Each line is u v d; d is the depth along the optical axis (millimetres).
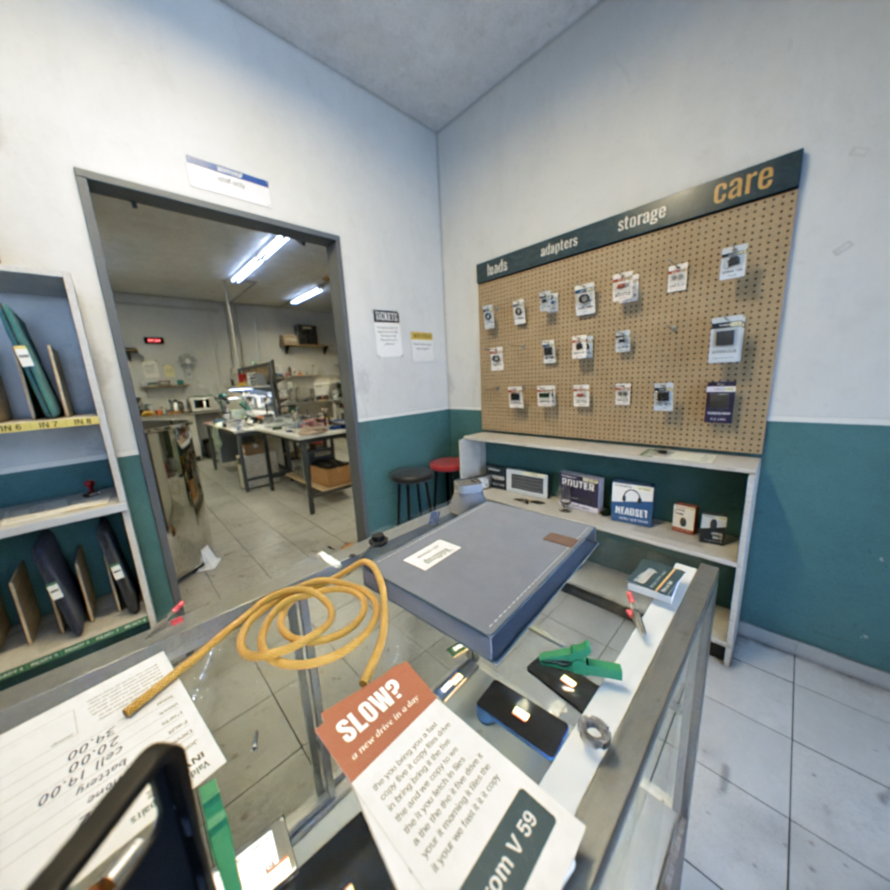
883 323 1174
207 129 1513
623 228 1644
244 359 7030
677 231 1511
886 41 1077
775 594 1502
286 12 1555
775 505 1452
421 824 246
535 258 1984
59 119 1223
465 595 458
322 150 1862
